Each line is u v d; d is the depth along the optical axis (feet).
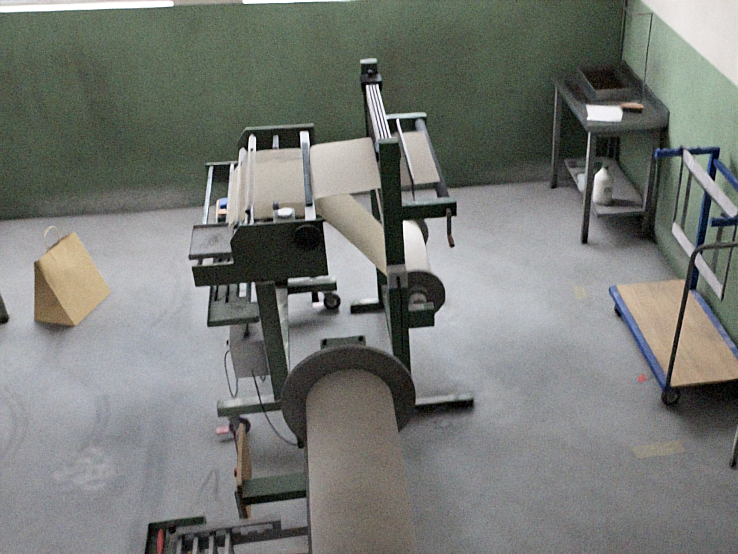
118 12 17.410
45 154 18.712
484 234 19.310
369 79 14.125
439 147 20.377
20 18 17.129
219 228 13.040
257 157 13.923
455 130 20.215
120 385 14.992
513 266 18.287
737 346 15.689
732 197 15.262
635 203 19.171
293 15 18.086
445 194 12.749
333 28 18.389
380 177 12.176
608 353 15.994
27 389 14.857
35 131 18.401
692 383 14.482
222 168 14.882
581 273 18.127
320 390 5.970
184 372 15.305
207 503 12.913
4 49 17.389
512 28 19.126
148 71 18.158
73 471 13.369
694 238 17.049
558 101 19.884
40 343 15.872
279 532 7.121
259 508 12.858
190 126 18.974
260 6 17.862
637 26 18.828
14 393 14.769
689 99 16.594
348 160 13.727
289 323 16.521
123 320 16.484
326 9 18.146
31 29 17.278
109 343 15.915
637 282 17.901
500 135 20.504
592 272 18.167
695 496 13.231
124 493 13.035
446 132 20.200
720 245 12.780
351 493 5.147
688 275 13.018
